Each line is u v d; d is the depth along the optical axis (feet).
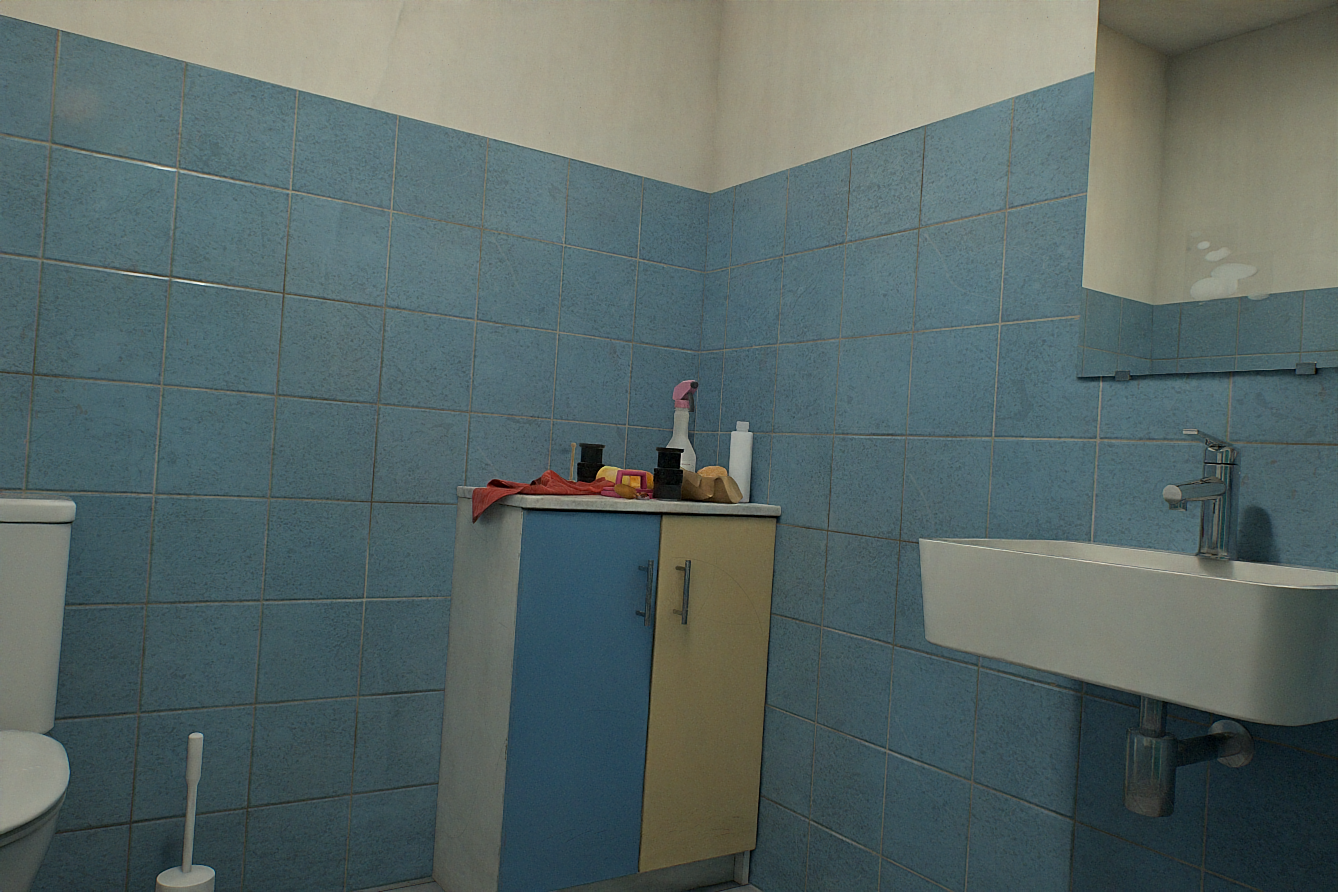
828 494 6.805
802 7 7.356
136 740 5.957
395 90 6.724
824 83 7.100
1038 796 5.315
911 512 6.176
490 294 7.140
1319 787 4.204
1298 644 3.188
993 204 5.800
